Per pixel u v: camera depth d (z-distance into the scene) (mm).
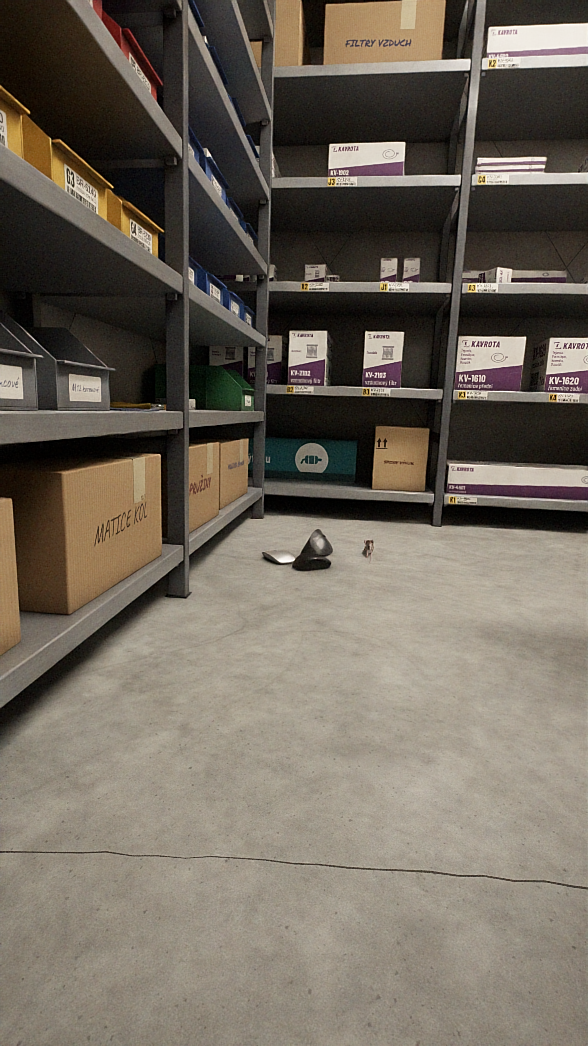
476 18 1774
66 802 585
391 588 1335
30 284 1052
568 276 2334
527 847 546
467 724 759
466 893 491
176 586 1216
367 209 2121
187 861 515
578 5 2000
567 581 1443
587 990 411
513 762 680
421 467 2106
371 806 595
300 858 523
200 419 1259
